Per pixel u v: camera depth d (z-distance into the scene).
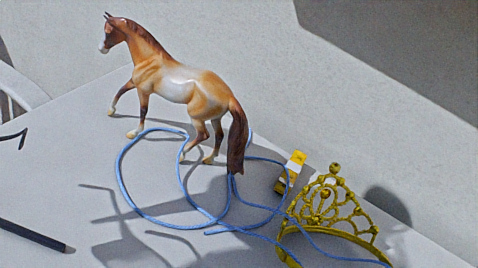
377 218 0.710
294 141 0.795
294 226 0.608
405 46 0.666
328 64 0.721
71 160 0.566
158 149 0.644
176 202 0.579
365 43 0.687
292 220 0.561
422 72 0.670
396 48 0.672
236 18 0.750
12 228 0.451
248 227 0.587
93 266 0.464
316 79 0.738
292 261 0.529
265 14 0.729
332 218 0.628
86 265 0.462
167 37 0.813
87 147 0.594
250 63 0.771
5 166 0.518
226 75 0.797
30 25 0.925
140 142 0.641
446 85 0.664
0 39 0.973
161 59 0.575
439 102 0.677
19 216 0.475
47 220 0.485
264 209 0.630
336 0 0.679
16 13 0.928
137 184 0.577
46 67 0.950
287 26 0.723
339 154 0.772
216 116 0.590
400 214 0.770
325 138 0.770
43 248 0.458
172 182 0.604
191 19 0.782
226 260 0.537
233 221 0.590
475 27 0.619
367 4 0.664
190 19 0.782
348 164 0.772
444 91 0.668
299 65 0.740
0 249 0.438
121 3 0.822
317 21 0.702
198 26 0.782
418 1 0.636
